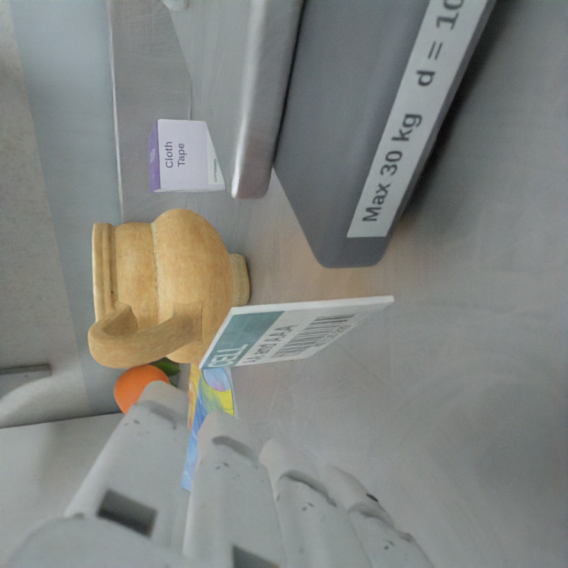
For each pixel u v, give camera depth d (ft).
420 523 0.467
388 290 0.501
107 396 3.118
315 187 0.428
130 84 1.690
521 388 0.335
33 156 1.844
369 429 0.560
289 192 0.496
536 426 0.324
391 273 0.493
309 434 0.759
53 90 1.692
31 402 2.952
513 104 0.327
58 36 1.576
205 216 1.644
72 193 2.001
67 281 2.335
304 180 0.453
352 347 0.591
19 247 2.123
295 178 0.476
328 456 0.687
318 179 0.420
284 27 0.427
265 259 0.948
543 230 0.310
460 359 0.396
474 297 0.375
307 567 0.258
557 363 0.305
